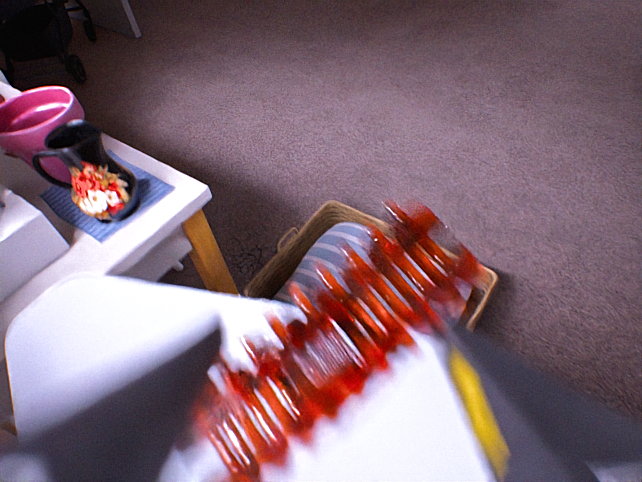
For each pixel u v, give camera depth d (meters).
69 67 2.459
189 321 0.449
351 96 2.229
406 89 2.222
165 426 0.089
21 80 2.666
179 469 0.361
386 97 2.195
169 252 0.806
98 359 0.432
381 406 0.378
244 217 1.765
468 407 0.107
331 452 0.358
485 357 0.106
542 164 1.795
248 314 0.448
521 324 1.363
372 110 2.137
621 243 1.517
